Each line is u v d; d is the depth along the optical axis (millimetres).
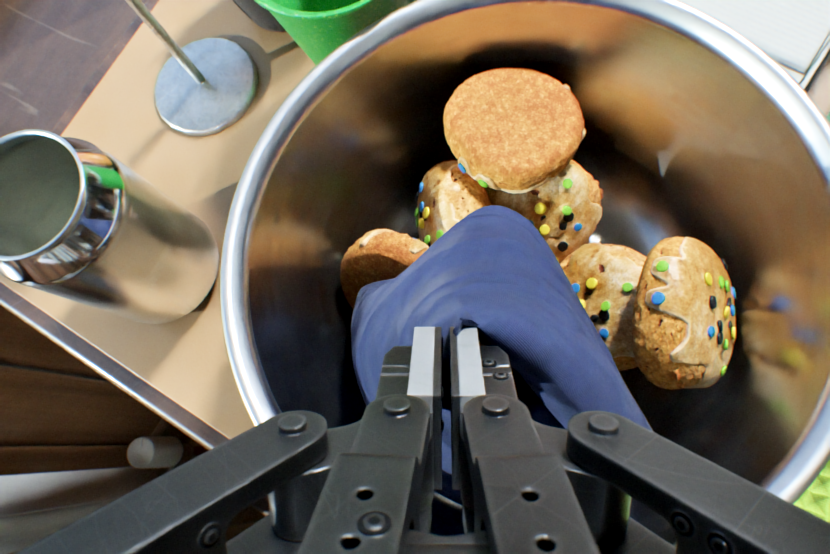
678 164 292
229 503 94
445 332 154
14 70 583
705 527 87
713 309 241
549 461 91
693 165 285
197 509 90
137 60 393
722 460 233
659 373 241
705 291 238
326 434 109
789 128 235
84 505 706
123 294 283
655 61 267
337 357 293
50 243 235
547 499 83
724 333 248
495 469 89
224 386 331
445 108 279
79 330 351
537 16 269
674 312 232
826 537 82
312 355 278
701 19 243
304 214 285
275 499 108
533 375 161
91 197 245
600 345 236
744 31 285
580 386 167
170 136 375
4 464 725
